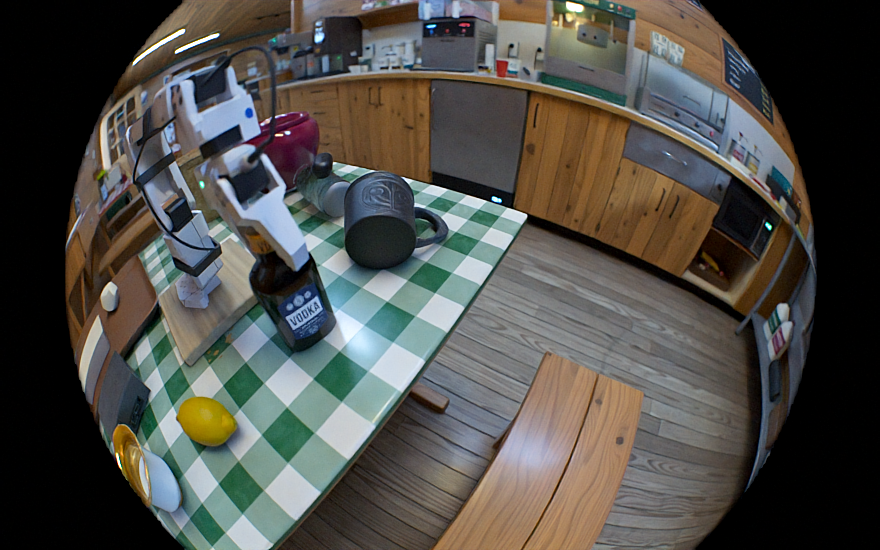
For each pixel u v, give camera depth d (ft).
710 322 3.782
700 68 2.612
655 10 2.316
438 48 4.716
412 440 2.736
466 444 2.712
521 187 5.256
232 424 0.566
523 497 1.201
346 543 1.749
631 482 2.100
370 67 5.751
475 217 1.475
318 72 6.632
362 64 5.611
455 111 4.877
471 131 4.995
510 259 4.984
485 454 2.619
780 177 1.982
